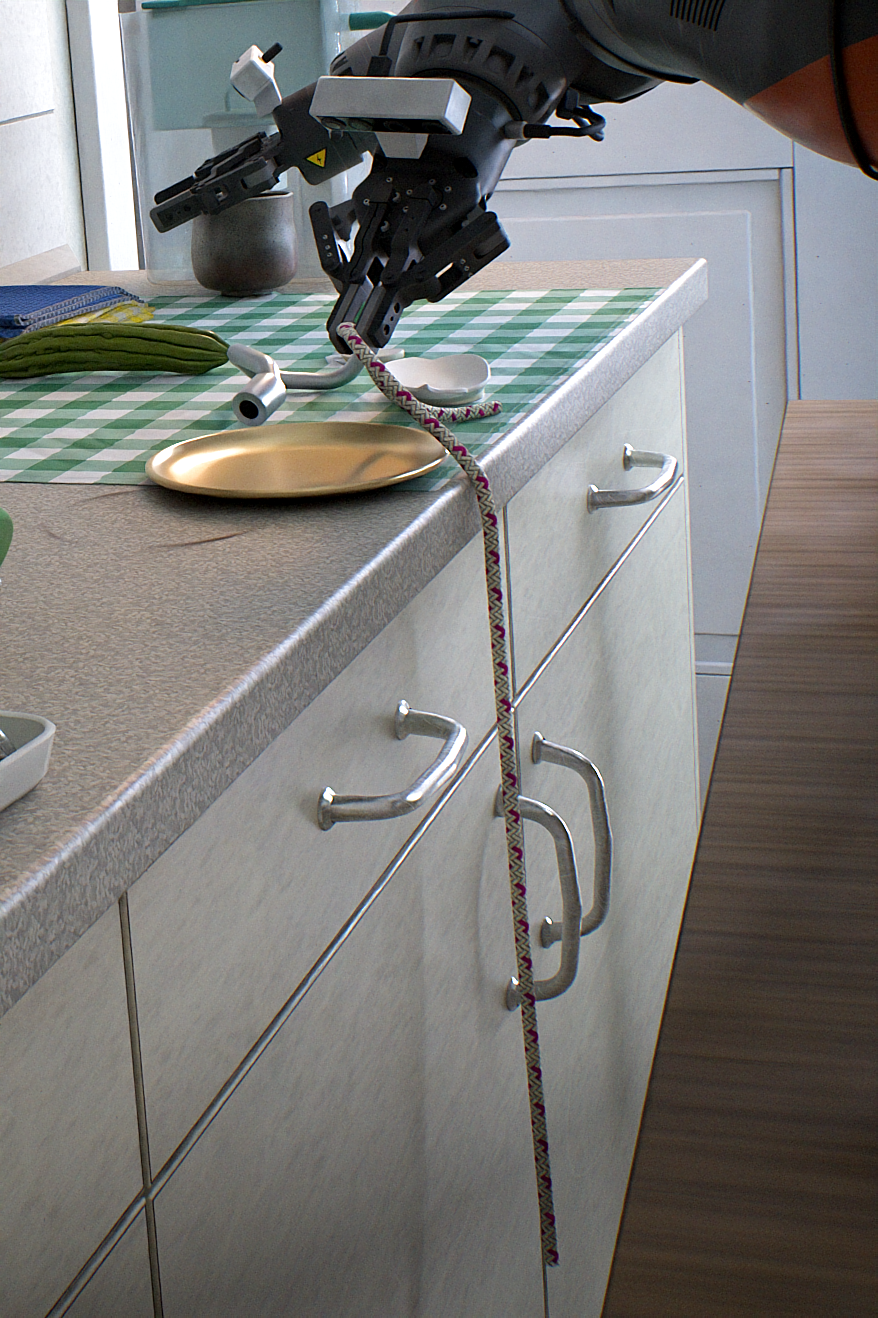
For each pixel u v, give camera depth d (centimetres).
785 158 267.6
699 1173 71.2
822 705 110.6
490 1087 138.1
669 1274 66.1
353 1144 114.2
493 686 138.7
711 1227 68.2
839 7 102.7
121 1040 88.4
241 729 94.5
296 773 106.6
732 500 278.6
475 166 134.7
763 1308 64.1
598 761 165.3
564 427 147.0
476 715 135.2
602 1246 166.5
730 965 84.7
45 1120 82.3
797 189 267.7
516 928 128.7
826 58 104.7
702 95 269.9
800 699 111.7
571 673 157.5
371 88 132.9
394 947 120.4
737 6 113.2
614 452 170.2
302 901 107.3
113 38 227.4
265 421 144.8
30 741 86.3
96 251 225.5
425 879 125.6
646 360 171.2
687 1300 64.8
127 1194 88.9
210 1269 96.8
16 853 79.1
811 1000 81.5
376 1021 117.6
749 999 82.0
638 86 139.2
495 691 127.8
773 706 111.1
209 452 135.4
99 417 150.7
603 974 166.8
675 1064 77.9
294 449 135.7
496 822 139.3
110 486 131.5
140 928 90.0
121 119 229.2
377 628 111.3
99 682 96.6
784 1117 74.0
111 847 82.7
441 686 128.5
